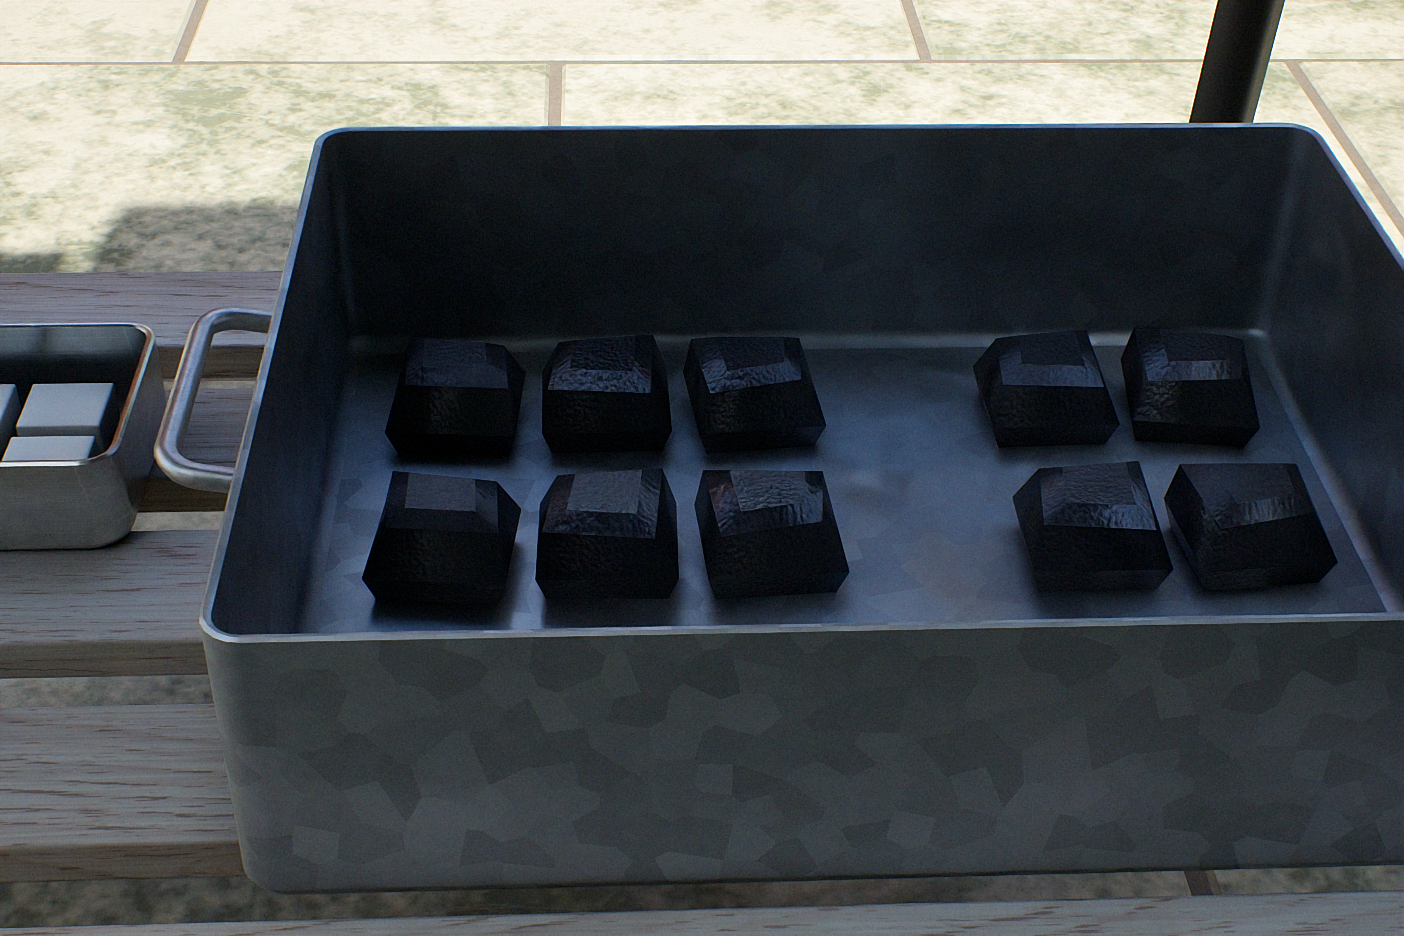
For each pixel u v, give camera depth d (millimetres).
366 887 552
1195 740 536
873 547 685
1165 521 701
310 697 508
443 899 857
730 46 1587
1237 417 731
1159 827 556
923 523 697
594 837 545
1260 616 512
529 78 1530
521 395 737
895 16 1643
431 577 647
